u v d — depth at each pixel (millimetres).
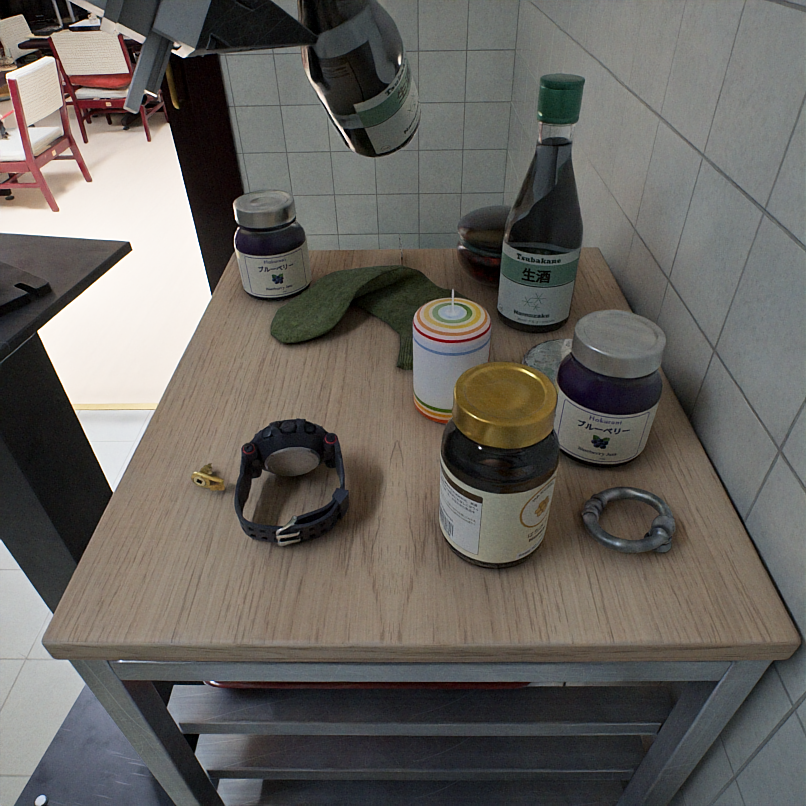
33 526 732
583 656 322
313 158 1404
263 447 374
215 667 342
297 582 346
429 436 437
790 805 338
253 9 315
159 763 432
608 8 650
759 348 369
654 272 533
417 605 334
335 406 464
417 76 1293
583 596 336
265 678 349
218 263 1622
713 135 424
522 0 1171
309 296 568
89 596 341
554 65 908
